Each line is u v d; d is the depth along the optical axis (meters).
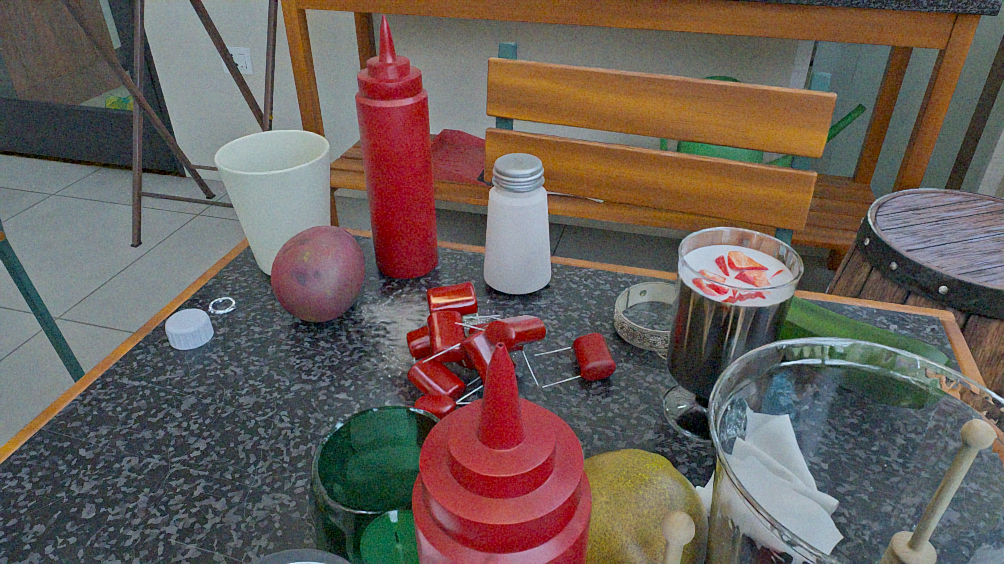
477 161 1.941
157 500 0.393
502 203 0.522
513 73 0.875
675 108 0.824
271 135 0.588
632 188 0.882
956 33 1.276
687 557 0.293
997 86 2.128
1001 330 1.129
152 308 1.836
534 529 0.184
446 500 0.187
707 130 0.821
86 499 0.394
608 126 0.861
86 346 1.702
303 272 0.493
